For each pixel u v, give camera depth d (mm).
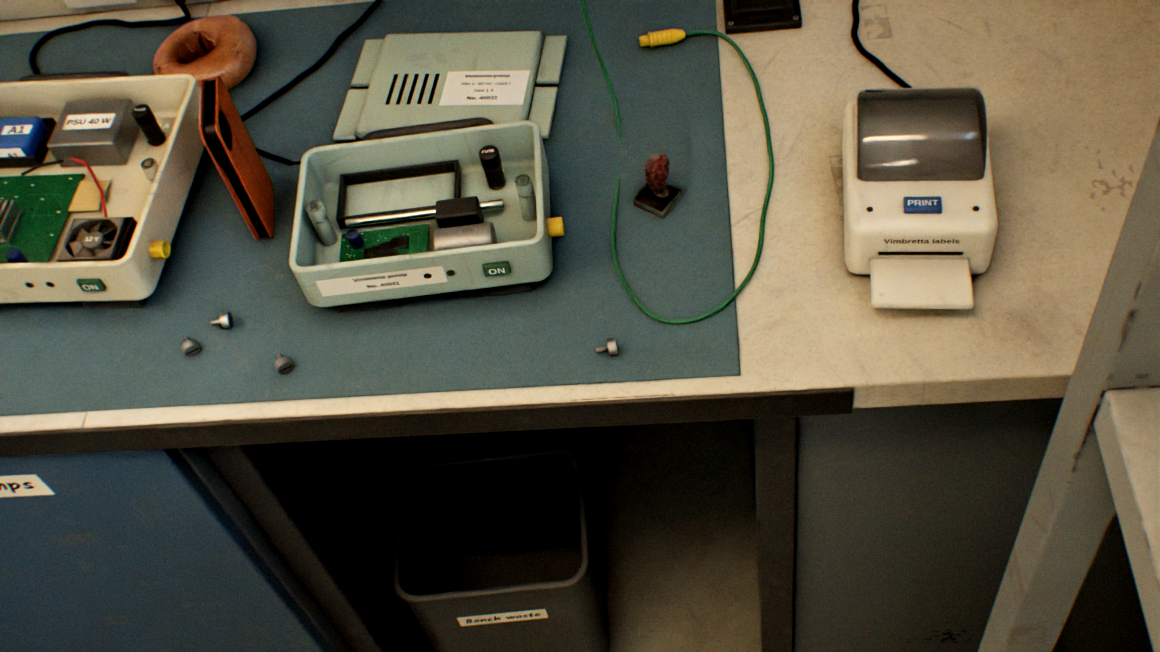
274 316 1127
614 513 1975
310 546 1376
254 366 1096
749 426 1902
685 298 1082
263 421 1063
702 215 1136
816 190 1139
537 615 1679
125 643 1514
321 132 1265
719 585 1881
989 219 1002
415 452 1947
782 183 1150
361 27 1357
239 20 1337
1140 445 487
